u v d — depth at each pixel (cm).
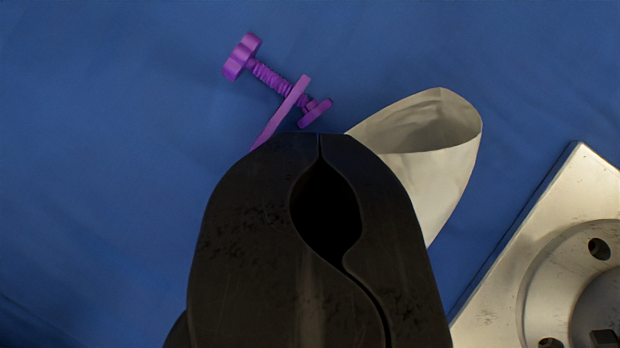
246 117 27.4
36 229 27.5
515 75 28.0
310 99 27.5
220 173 27.7
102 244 27.7
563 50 28.0
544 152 28.5
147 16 26.6
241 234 13.2
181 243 28.0
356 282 12.4
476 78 27.9
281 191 14.9
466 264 29.0
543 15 27.7
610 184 27.8
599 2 27.8
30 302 27.9
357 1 27.1
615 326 22.9
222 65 27.1
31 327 28.0
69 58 26.6
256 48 25.4
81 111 26.9
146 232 27.8
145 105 27.1
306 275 12.2
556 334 26.5
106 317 28.2
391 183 15.6
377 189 15.3
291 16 27.0
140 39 26.7
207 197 27.8
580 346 25.5
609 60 28.2
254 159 16.7
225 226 13.5
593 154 27.5
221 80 27.2
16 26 26.3
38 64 26.6
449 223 28.6
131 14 26.6
